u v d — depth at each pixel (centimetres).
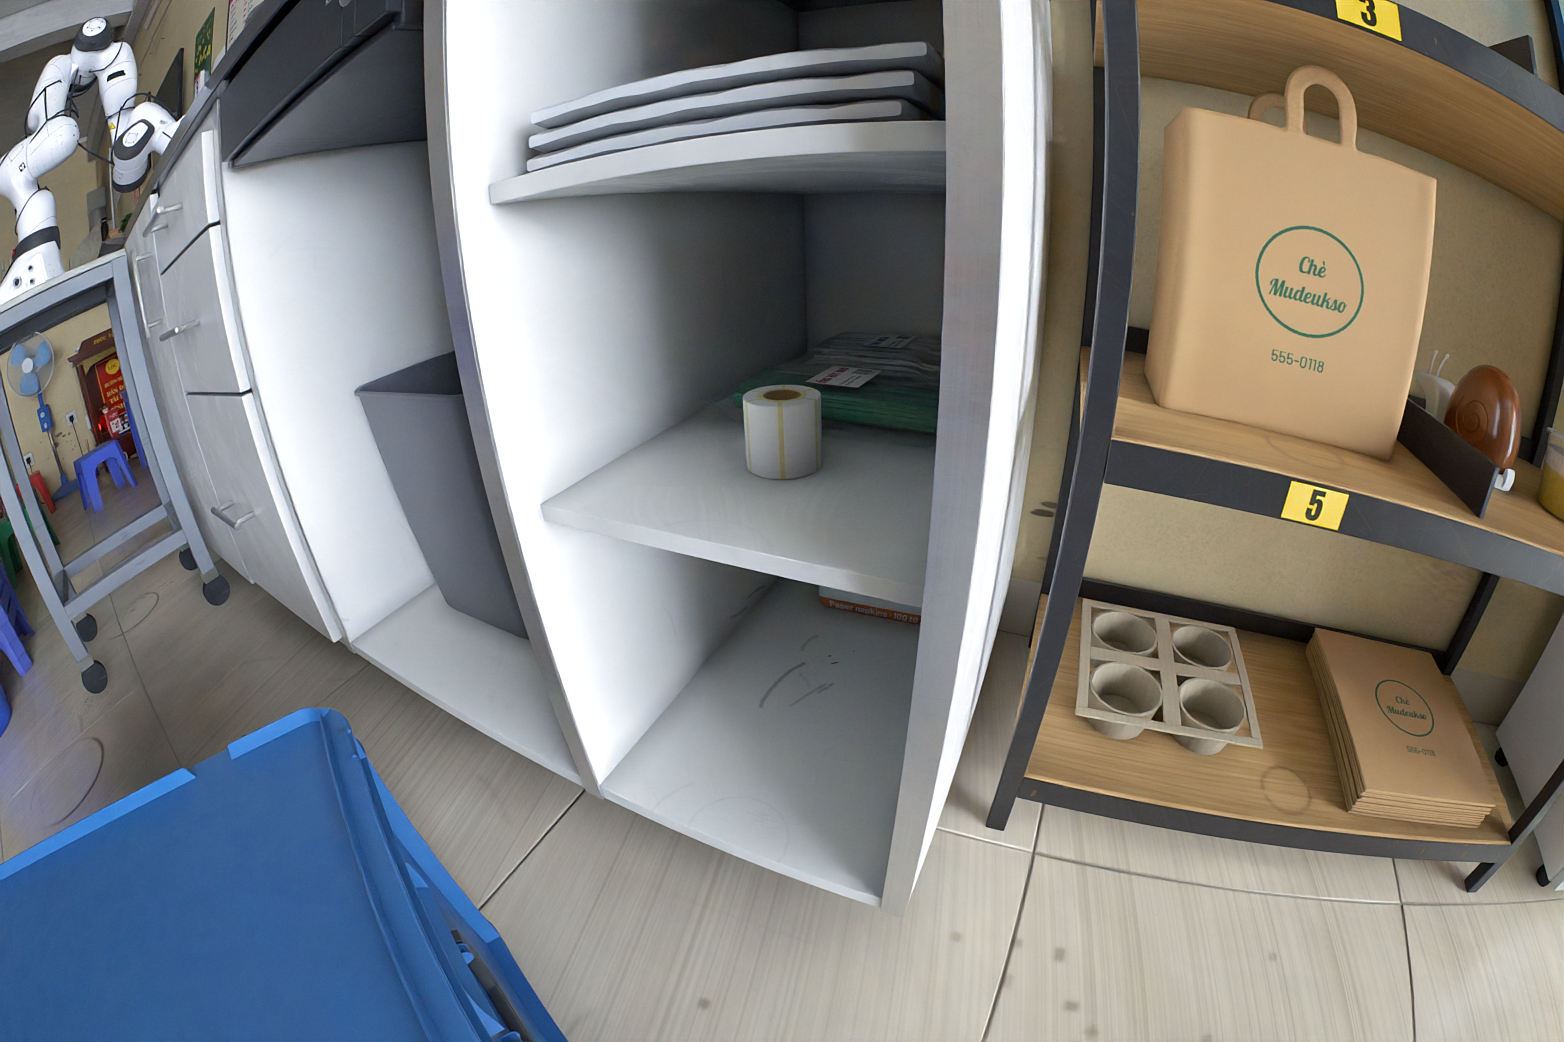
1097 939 47.9
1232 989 39.2
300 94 32.2
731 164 27.7
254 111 33.2
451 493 65.0
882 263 72.2
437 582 79.5
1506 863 35.1
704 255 55.7
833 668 70.5
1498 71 11.4
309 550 66.2
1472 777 37.3
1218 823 48.3
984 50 17.0
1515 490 32.2
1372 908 40.6
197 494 91.3
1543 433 36.9
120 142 54.1
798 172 35.0
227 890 21.2
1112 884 53.1
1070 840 58.8
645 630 59.3
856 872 47.4
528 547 43.1
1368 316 32.8
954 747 47.3
